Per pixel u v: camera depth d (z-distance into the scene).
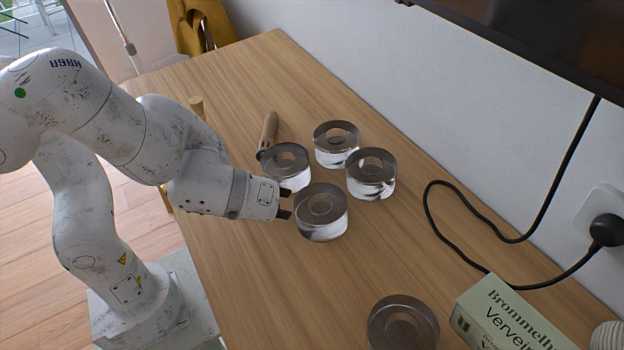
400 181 0.703
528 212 0.577
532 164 0.532
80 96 0.392
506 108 0.531
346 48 0.857
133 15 2.401
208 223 0.680
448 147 0.682
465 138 0.632
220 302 0.576
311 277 0.589
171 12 1.631
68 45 3.085
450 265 0.580
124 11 2.363
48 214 1.852
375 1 0.691
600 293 0.523
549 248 0.570
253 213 0.574
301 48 1.065
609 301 0.515
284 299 0.569
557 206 0.525
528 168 0.542
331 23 0.869
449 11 0.449
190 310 0.728
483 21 0.412
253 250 0.633
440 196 0.671
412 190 0.686
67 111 0.391
